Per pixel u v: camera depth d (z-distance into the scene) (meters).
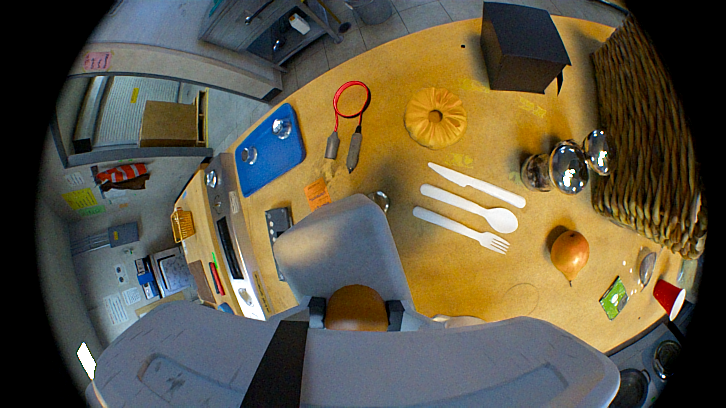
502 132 0.258
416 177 0.331
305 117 0.397
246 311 0.577
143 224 2.245
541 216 0.254
